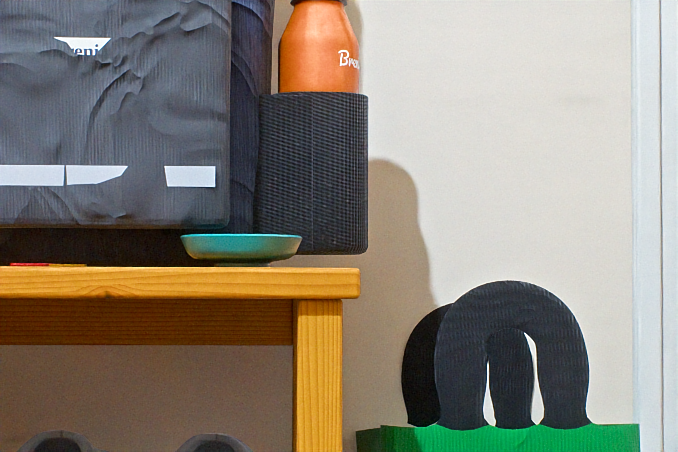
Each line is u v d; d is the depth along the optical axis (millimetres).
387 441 1048
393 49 1242
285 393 1225
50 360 1216
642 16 1233
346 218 1025
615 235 1245
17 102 944
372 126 1238
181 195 948
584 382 1053
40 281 885
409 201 1237
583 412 1047
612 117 1249
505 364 1227
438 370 1053
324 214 1022
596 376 1239
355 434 1226
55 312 1161
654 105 1230
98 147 946
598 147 1247
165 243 991
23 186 943
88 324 1162
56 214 943
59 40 948
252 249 900
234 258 906
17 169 943
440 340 1060
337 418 902
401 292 1233
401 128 1239
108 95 948
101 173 945
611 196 1246
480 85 1244
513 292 1076
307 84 1036
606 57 1251
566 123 1247
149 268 890
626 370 1240
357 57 1060
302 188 1022
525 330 1064
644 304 1222
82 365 1217
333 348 904
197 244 909
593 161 1247
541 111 1246
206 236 901
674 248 1233
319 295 893
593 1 1252
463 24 1246
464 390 1048
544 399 1049
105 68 948
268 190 1020
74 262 987
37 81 946
